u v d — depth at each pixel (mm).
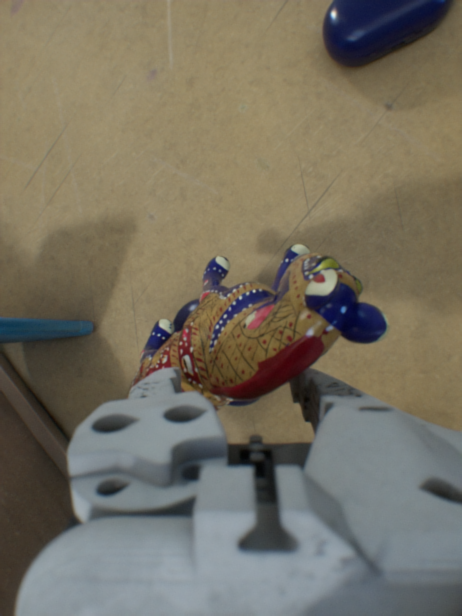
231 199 248
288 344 96
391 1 201
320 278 88
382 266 218
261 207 241
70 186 286
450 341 206
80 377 271
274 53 246
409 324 212
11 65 311
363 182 224
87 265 276
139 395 101
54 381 278
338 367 221
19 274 294
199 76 261
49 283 285
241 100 250
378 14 203
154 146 267
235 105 251
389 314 215
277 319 103
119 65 280
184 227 256
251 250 241
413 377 210
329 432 51
